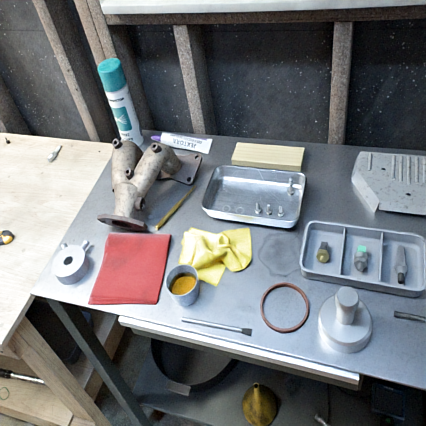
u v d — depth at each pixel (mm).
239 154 1131
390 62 1045
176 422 1619
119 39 1184
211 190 1056
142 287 931
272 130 1291
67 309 1045
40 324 1722
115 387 1318
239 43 1137
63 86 1445
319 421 1332
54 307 1038
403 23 981
